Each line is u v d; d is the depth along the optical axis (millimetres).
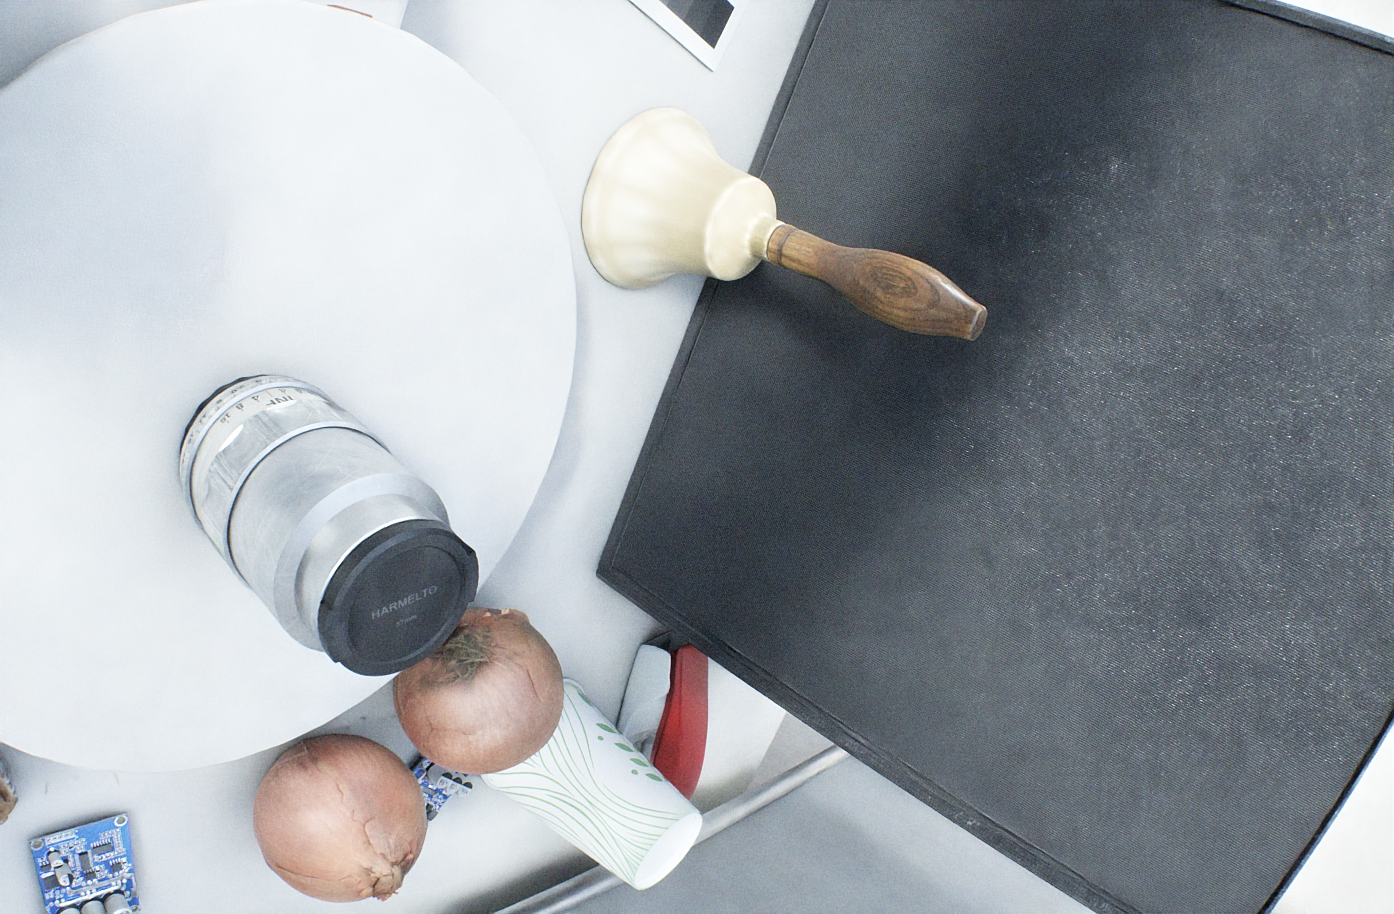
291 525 178
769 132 408
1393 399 253
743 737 751
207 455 200
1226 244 289
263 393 212
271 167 204
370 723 381
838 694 382
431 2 255
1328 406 267
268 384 214
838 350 386
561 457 406
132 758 240
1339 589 263
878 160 375
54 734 214
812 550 392
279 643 272
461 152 247
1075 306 325
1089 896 308
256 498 186
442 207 251
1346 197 261
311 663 287
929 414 361
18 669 198
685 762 539
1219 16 285
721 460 421
